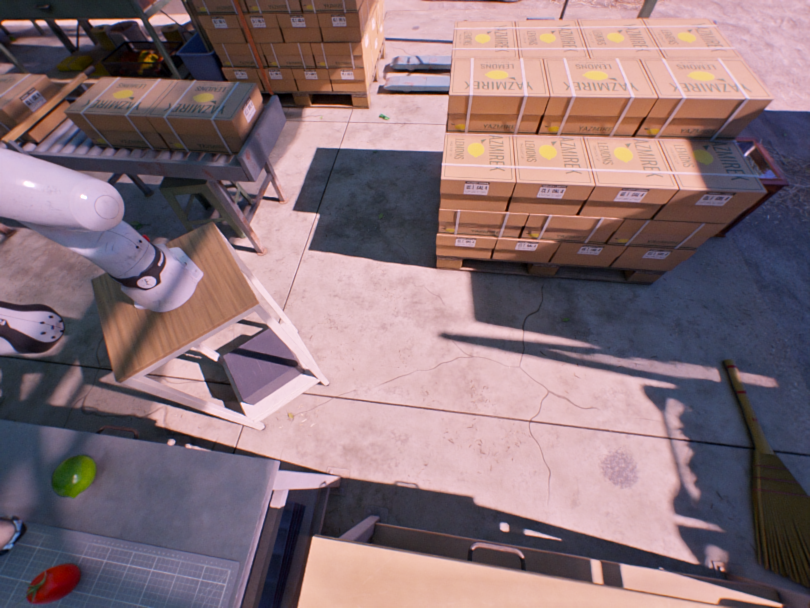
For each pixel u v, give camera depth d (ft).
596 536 4.064
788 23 10.349
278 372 4.524
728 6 11.171
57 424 5.149
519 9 11.983
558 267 5.728
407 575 1.955
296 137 8.700
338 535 4.216
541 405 4.892
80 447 2.373
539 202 4.518
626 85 4.239
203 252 3.154
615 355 5.217
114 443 2.374
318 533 3.761
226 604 1.877
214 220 6.498
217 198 6.108
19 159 1.701
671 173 4.171
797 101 8.295
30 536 2.101
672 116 4.237
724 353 5.136
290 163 8.154
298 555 3.610
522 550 3.525
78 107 4.759
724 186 4.009
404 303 5.920
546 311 5.680
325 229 6.952
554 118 4.473
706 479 4.304
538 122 4.548
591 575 3.390
